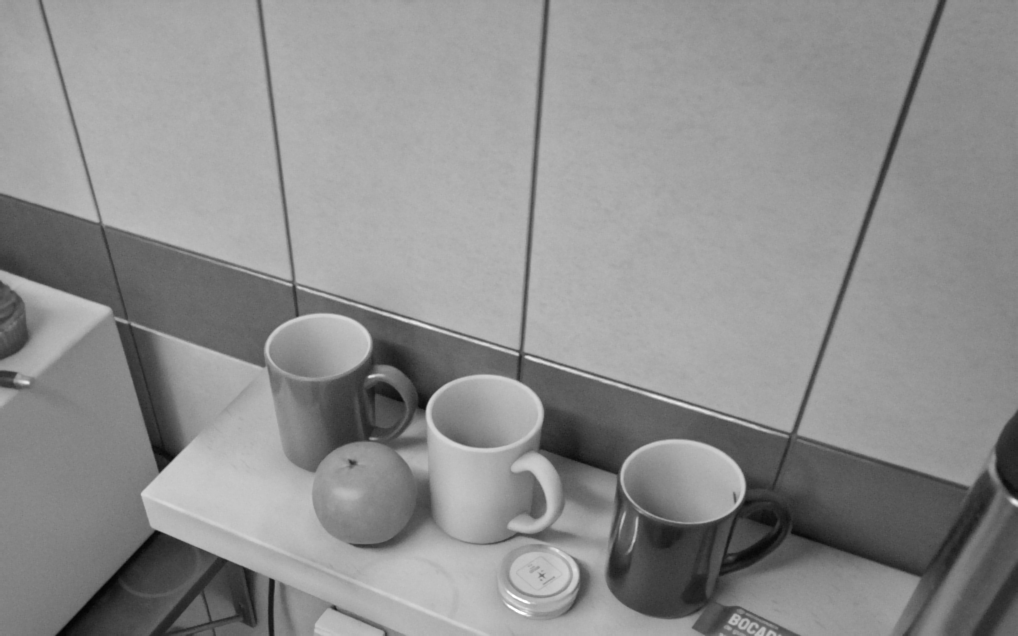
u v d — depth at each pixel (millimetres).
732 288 663
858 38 532
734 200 623
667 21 573
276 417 822
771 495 678
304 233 814
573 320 743
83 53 801
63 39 801
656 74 595
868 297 623
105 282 983
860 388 667
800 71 556
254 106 754
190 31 737
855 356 654
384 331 844
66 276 1007
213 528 815
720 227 639
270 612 1207
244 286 891
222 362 978
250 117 763
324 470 755
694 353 711
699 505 729
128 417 999
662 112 609
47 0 782
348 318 800
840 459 711
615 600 742
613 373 757
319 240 811
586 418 800
